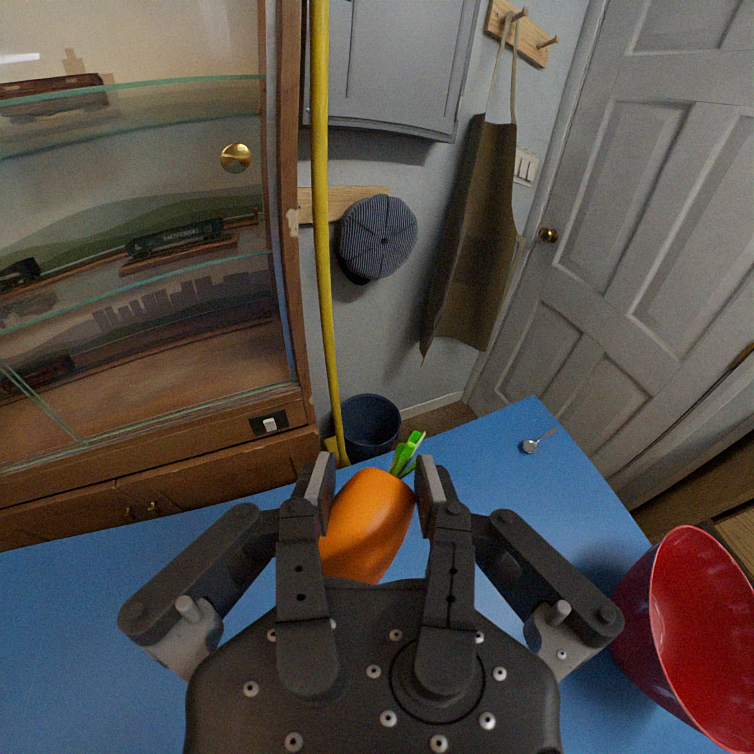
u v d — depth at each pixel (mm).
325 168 292
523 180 715
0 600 153
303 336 393
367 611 54
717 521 316
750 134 208
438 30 276
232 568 77
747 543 252
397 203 549
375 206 526
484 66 405
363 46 274
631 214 525
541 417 586
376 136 490
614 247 616
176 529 329
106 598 220
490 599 320
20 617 153
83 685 137
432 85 365
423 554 368
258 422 467
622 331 677
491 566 86
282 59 138
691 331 474
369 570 102
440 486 107
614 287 660
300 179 504
